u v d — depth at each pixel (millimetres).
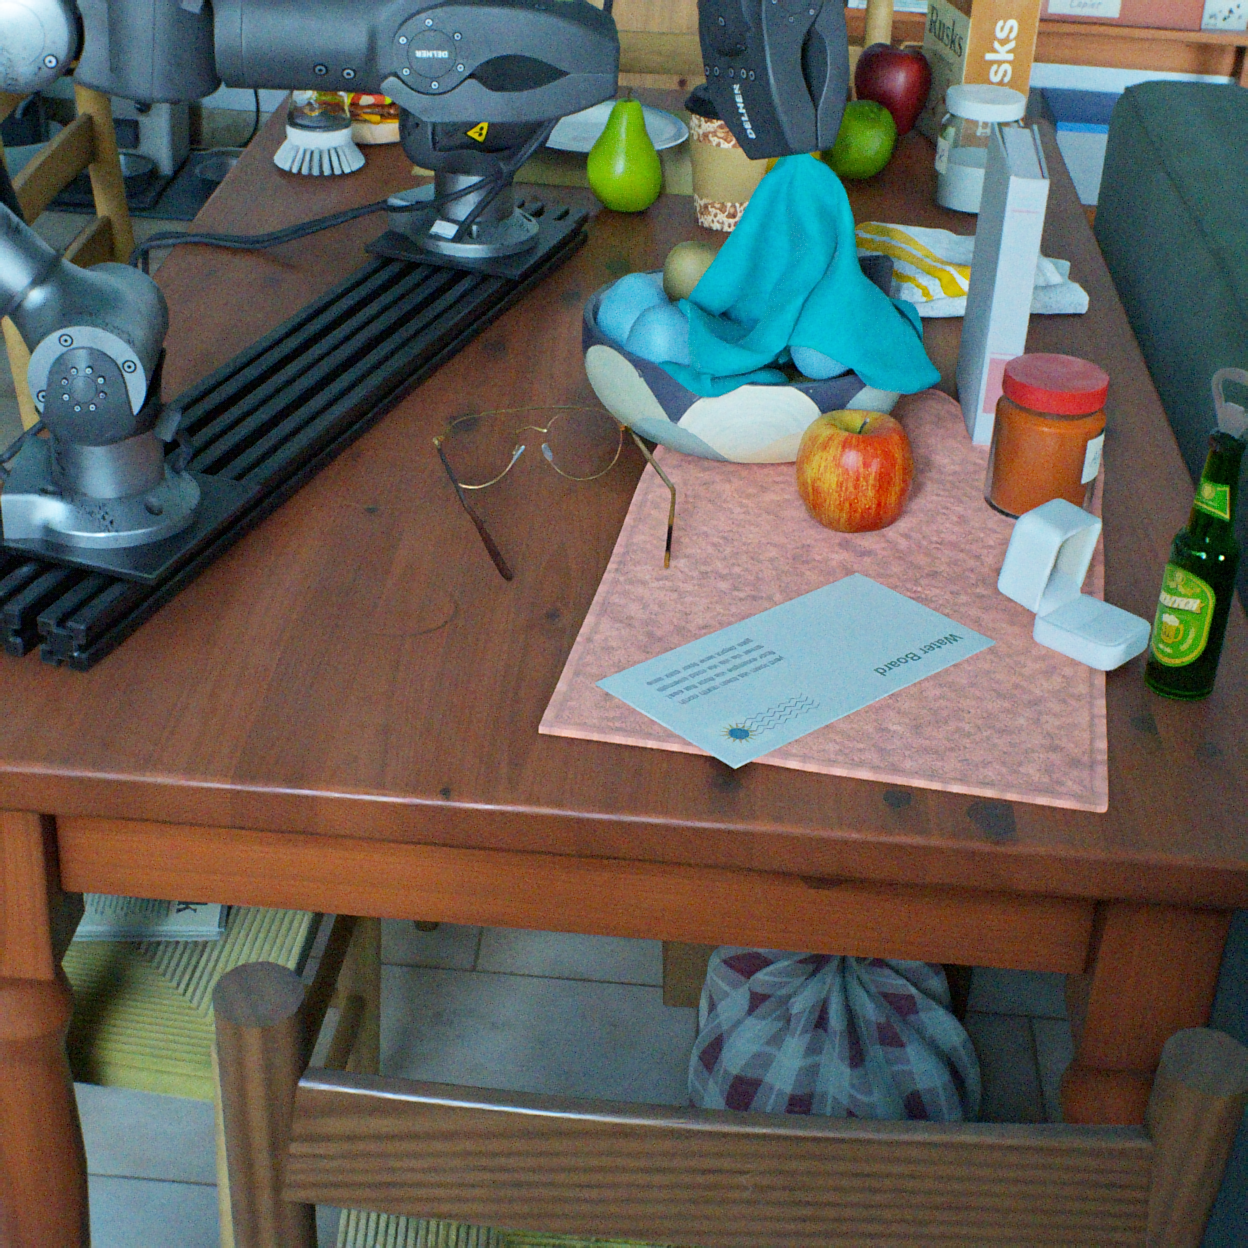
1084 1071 1259
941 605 1326
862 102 2057
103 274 1266
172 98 1162
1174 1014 1207
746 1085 1808
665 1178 788
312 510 1403
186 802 1130
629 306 1499
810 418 1432
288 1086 781
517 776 1142
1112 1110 1249
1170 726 1223
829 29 1400
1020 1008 2193
